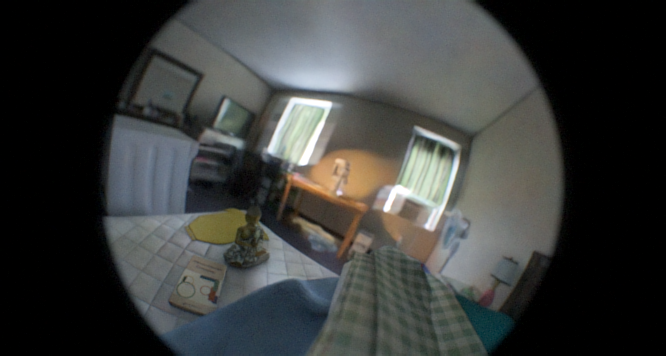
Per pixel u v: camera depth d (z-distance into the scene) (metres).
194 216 0.495
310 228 2.290
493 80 0.599
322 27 1.002
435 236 1.821
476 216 1.094
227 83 2.035
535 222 0.315
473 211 1.186
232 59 1.803
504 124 0.805
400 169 2.098
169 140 0.507
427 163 2.002
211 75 1.645
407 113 2.081
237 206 1.901
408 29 0.701
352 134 2.400
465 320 0.184
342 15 0.784
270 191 2.295
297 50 1.505
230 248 0.410
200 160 1.886
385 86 1.753
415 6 0.442
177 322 0.104
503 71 0.436
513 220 0.539
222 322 0.161
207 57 1.355
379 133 2.240
